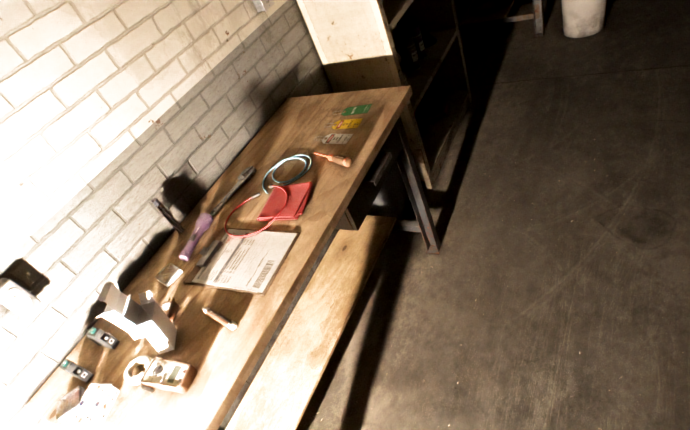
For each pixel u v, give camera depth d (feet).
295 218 4.447
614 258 6.066
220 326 3.768
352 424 5.741
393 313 6.729
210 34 5.406
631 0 10.624
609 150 7.491
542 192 7.366
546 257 6.461
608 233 6.373
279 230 4.417
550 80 9.510
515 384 5.367
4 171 3.717
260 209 4.801
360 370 6.249
